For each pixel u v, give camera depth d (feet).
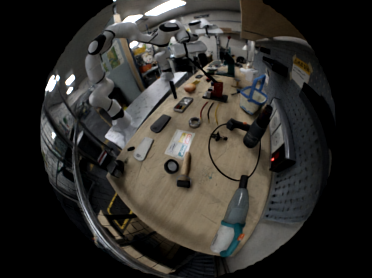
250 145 1.146
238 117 1.607
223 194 0.910
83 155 1.212
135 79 4.223
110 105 1.502
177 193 1.008
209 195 0.937
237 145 1.279
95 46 0.432
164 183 1.109
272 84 1.288
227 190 0.930
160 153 1.411
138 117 2.210
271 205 0.476
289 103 0.694
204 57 6.977
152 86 3.392
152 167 1.278
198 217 0.775
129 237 1.406
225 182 1.000
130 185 1.111
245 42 5.954
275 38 0.600
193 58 1.286
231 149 1.261
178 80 3.295
